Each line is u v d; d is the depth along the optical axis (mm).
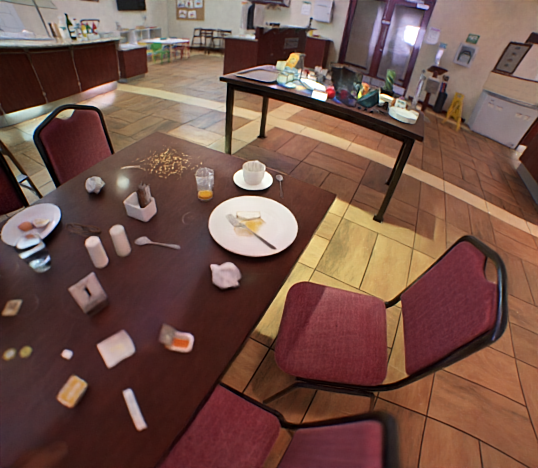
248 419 714
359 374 852
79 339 547
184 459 602
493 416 1131
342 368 862
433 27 4613
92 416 437
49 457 381
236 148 2799
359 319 1000
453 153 3712
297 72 2231
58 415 426
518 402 1190
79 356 518
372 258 1903
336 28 5560
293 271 1748
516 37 4129
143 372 526
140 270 717
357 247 1965
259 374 1263
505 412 1149
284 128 3307
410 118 1691
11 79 2703
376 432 386
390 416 398
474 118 4878
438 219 2357
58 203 864
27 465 372
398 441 349
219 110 3553
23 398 435
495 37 4250
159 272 721
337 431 478
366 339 941
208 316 650
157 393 499
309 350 896
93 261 682
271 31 3790
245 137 3007
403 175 2857
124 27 6125
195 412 490
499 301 576
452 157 3576
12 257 670
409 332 882
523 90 4476
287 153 2837
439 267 863
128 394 484
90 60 3419
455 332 671
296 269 1762
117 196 924
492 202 2812
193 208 920
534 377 1298
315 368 860
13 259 666
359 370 859
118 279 685
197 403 499
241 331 633
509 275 1931
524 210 2832
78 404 447
